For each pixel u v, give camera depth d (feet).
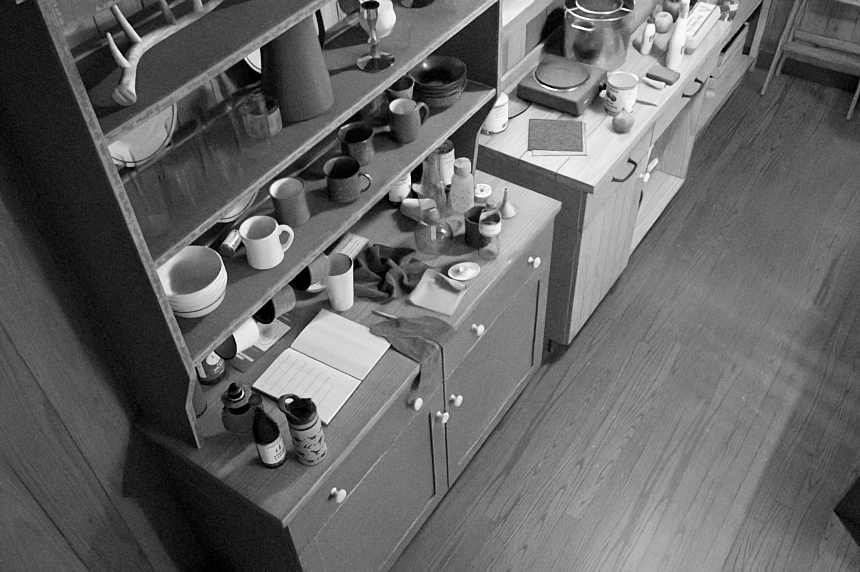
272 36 4.884
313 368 6.853
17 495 5.894
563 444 9.676
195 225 5.011
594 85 9.331
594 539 8.831
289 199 6.144
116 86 4.256
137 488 7.014
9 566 6.106
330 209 6.494
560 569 8.613
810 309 10.985
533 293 8.863
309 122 5.726
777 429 9.699
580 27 9.429
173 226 5.013
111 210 4.494
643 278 11.511
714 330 10.798
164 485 7.318
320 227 6.350
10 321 5.256
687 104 11.628
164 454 6.840
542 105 9.469
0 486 5.728
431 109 7.407
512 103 9.524
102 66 4.635
